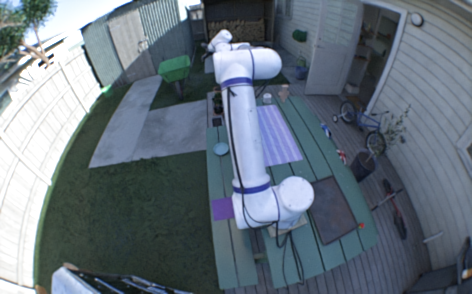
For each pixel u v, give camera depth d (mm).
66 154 2208
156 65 3717
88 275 542
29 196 1094
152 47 3295
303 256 672
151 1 2352
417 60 897
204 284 1100
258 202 581
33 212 1097
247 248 966
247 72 572
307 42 3413
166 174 1864
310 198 583
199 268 1199
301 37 3323
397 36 1042
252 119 578
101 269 1046
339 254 641
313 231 765
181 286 1074
